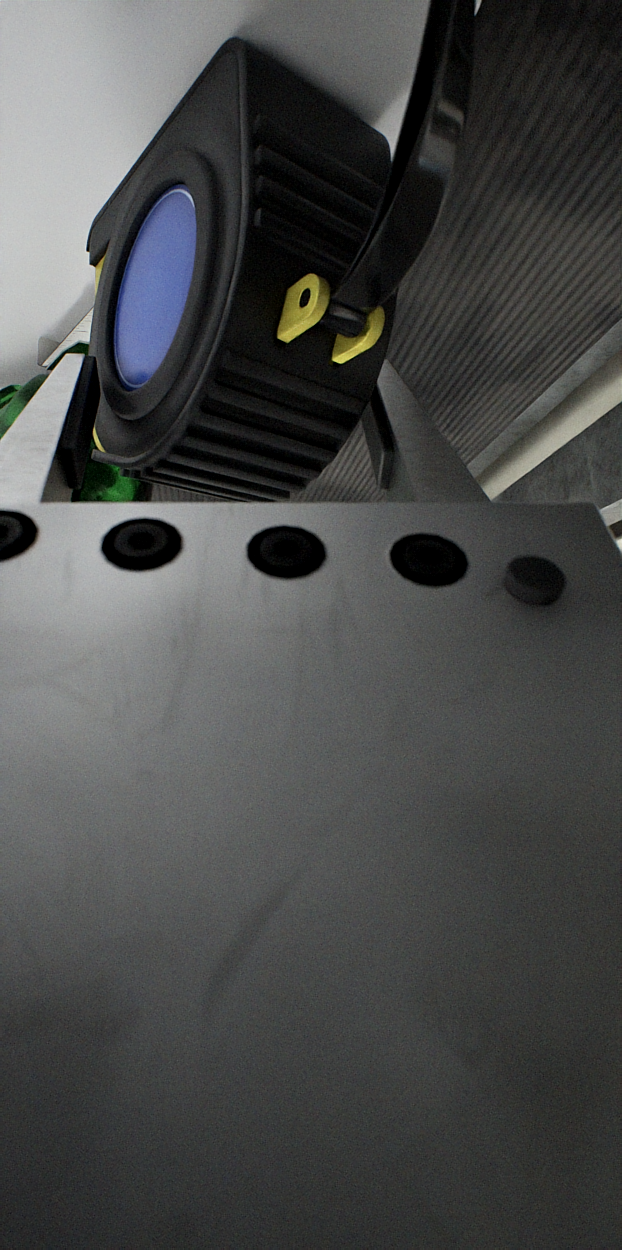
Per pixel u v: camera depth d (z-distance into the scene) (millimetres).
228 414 124
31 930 50
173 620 70
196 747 61
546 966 51
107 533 78
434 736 63
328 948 50
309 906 52
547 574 75
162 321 131
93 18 118
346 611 73
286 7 116
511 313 203
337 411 132
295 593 74
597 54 125
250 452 131
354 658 68
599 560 80
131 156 147
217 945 50
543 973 50
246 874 54
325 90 131
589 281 188
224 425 123
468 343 219
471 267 183
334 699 65
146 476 136
